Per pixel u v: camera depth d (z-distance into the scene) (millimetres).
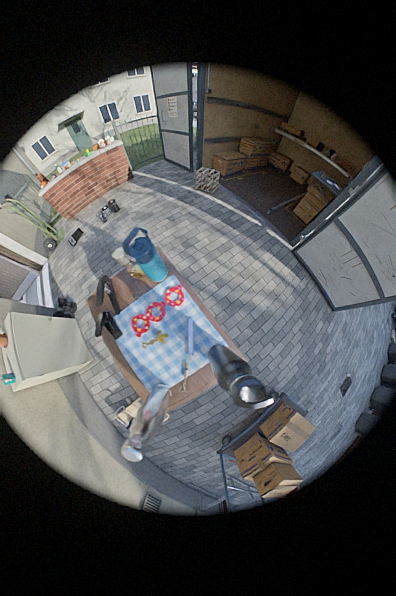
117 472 372
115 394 989
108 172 1525
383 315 1067
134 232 237
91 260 1413
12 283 996
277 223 1543
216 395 1005
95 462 344
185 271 1344
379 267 448
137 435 136
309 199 1246
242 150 1642
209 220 1533
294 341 1119
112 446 611
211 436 854
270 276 1322
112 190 1842
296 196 1711
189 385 358
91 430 609
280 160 1894
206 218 1543
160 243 1444
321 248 986
